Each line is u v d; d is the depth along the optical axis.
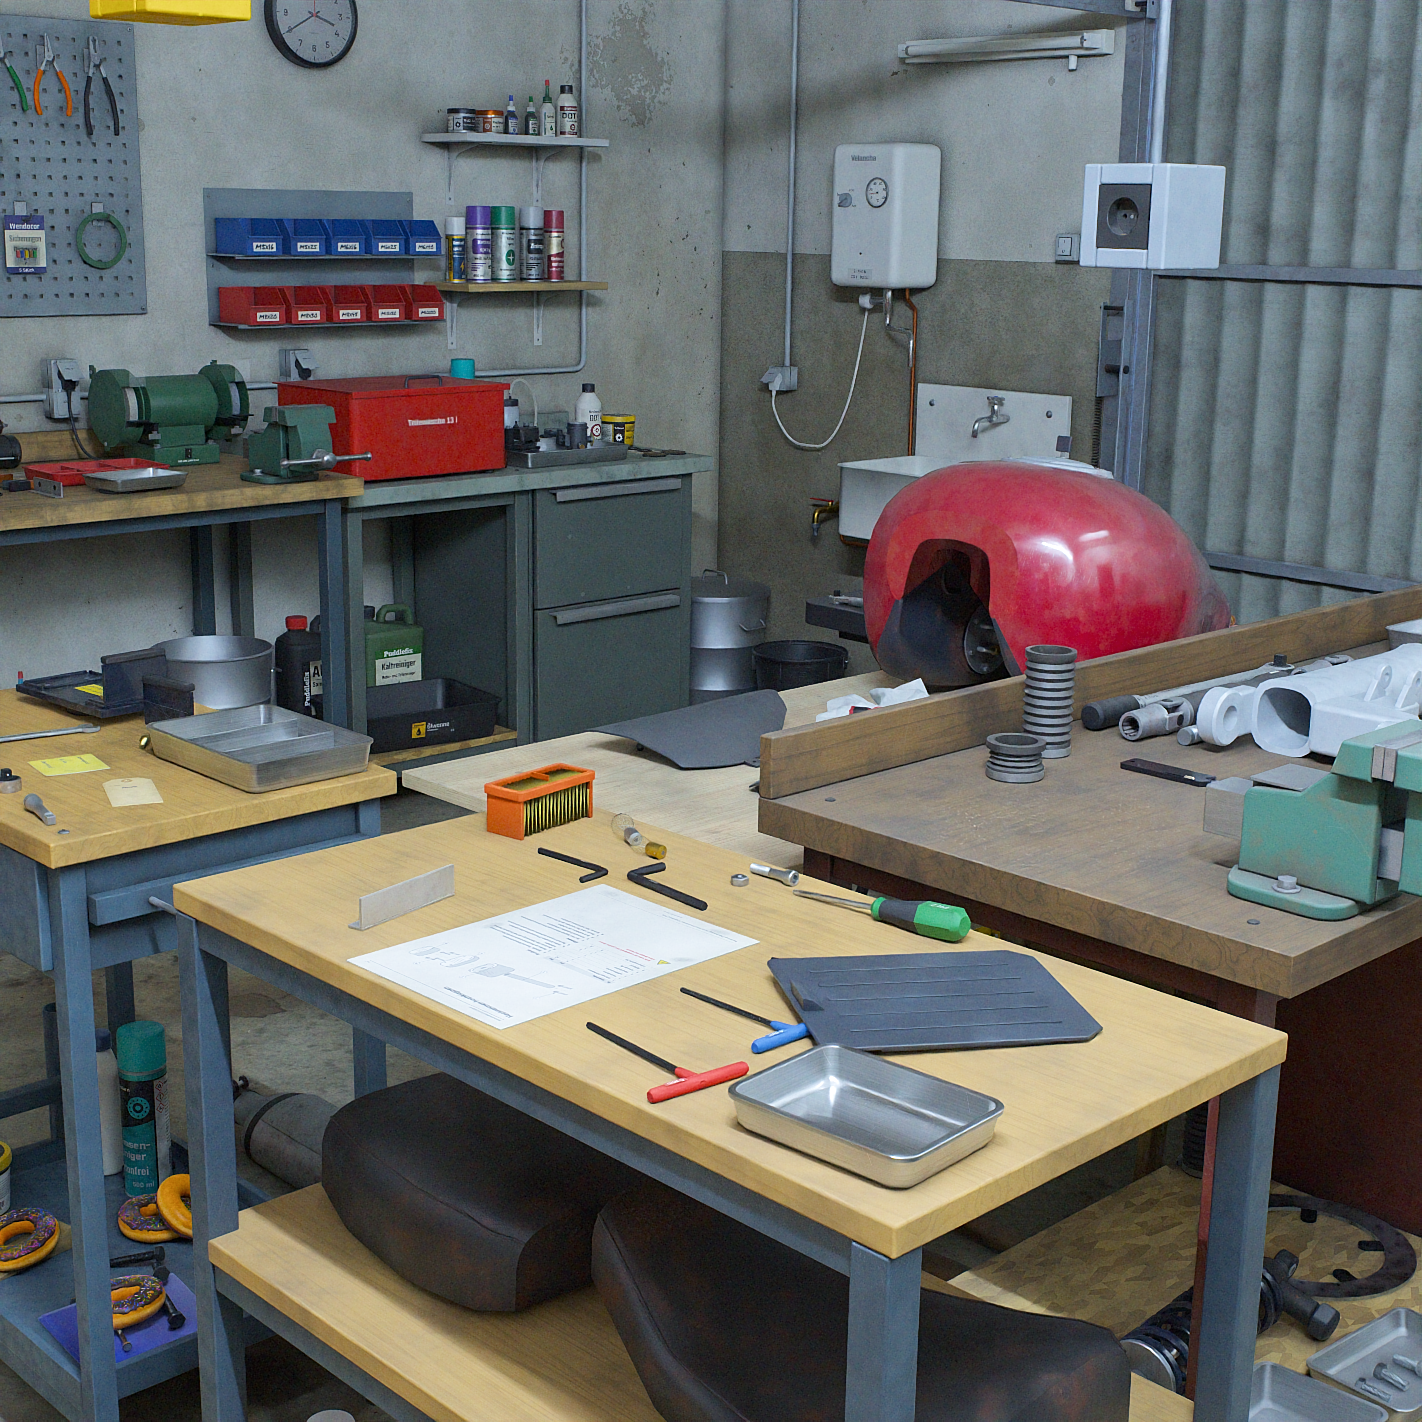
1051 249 5.309
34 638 4.859
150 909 2.227
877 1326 1.343
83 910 2.192
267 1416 2.590
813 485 6.053
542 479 5.056
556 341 5.794
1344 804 1.841
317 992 1.798
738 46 5.992
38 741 2.539
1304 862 1.880
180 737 2.412
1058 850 2.038
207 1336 2.050
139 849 2.209
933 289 5.612
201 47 4.877
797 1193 1.379
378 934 1.829
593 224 5.809
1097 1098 1.513
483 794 2.590
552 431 5.667
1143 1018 1.666
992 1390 1.586
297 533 5.315
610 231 5.857
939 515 2.933
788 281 5.971
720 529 6.369
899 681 3.256
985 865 1.990
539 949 1.795
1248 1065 1.604
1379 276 4.636
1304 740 2.451
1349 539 4.835
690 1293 1.765
